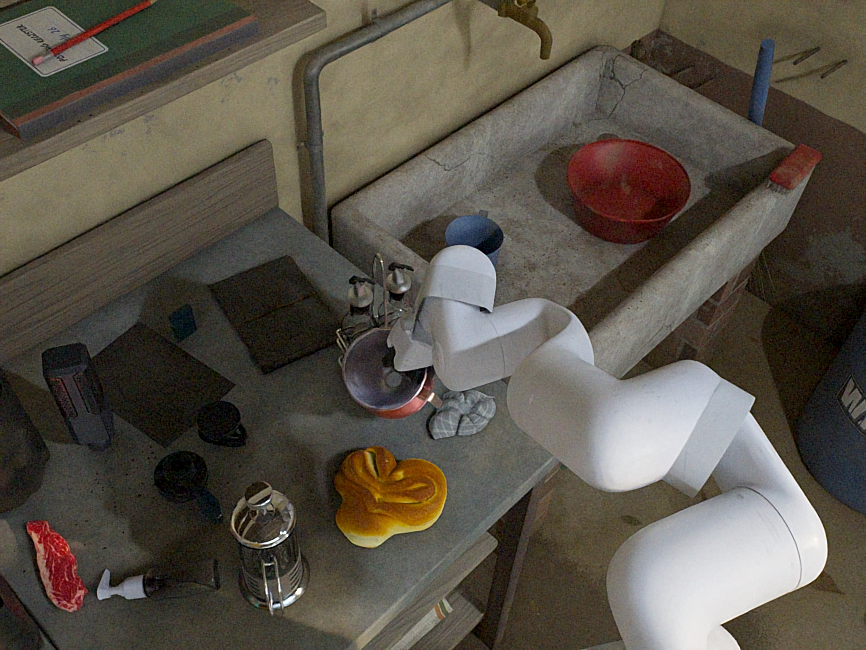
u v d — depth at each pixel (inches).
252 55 42.33
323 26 44.60
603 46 84.15
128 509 48.31
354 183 70.72
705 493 87.12
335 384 54.21
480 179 79.52
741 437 28.19
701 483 28.06
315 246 61.40
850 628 79.44
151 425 51.60
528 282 73.02
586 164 79.09
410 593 46.46
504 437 52.48
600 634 77.76
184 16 41.89
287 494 49.37
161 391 53.13
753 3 85.09
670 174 78.27
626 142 79.28
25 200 49.73
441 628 72.27
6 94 37.54
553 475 76.34
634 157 79.73
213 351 55.27
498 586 67.90
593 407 28.29
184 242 58.85
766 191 72.39
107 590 44.89
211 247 60.80
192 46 40.47
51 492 48.72
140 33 40.84
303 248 61.22
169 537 47.43
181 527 47.82
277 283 58.66
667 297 65.80
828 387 85.04
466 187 78.53
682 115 81.07
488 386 54.74
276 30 42.88
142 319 56.55
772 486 27.47
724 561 25.89
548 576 80.83
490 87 77.08
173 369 54.13
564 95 81.94
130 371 53.91
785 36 84.61
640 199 79.93
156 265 58.20
